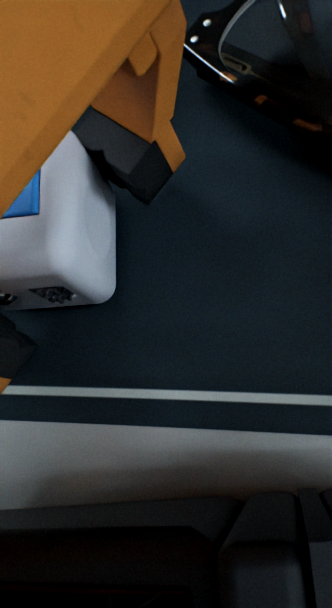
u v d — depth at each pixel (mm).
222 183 133
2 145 67
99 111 113
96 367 130
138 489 122
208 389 123
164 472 121
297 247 126
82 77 71
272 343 122
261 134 134
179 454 121
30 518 99
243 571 58
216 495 118
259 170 132
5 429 132
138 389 126
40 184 103
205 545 70
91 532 80
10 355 115
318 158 129
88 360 131
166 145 112
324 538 59
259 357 122
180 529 75
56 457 127
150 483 121
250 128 135
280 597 57
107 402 127
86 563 76
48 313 136
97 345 131
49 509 112
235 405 121
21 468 129
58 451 128
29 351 120
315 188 128
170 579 70
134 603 70
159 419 124
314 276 123
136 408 125
